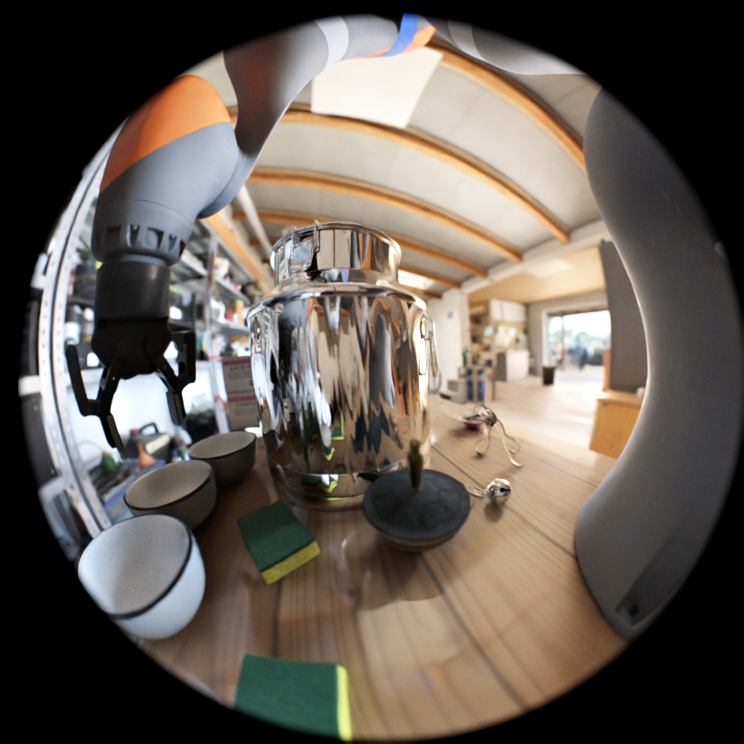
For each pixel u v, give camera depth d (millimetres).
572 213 1167
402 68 347
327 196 1680
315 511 210
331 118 735
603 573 60
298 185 1392
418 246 2445
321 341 188
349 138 978
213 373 1087
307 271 216
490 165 1041
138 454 558
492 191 1313
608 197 75
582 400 2678
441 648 62
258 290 1700
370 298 196
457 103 585
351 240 218
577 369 5799
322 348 189
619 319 628
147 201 60
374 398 207
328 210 1916
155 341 122
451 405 646
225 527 163
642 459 76
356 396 200
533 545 128
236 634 57
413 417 241
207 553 122
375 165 1259
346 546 160
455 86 459
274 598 97
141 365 115
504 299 5146
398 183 1455
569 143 507
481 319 7876
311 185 1406
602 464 202
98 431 398
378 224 2144
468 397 3573
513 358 5063
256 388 228
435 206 1689
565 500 168
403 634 76
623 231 77
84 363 61
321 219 2048
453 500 153
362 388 201
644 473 69
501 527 160
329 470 203
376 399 208
